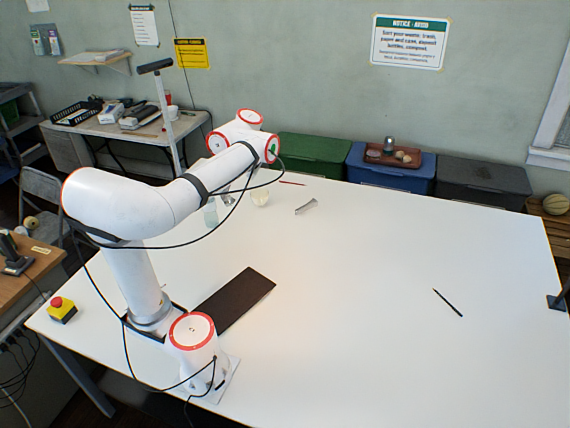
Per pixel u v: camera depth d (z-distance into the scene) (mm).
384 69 2150
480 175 2012
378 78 2194
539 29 1731
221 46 2428
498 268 1329
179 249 1461
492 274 1306
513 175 2007
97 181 671
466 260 1370
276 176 1892
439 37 1935
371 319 1171
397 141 2392
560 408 896
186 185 709
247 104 2629
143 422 1630
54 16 2749
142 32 2568
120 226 640
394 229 1530
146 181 3366
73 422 1616
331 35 2140
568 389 937
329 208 1659
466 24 1849
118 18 2566
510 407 913
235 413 937
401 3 1904
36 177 2064
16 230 2028
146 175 3438
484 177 1995
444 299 1214
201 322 914
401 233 1508
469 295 1233
